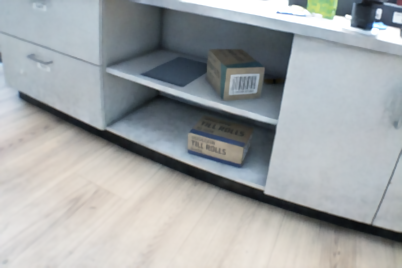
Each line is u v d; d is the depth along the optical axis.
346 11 0.939
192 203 0.896
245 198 0.956
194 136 0.975
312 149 0.790
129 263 0.655
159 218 0.813
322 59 0.726
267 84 1.085
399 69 0.671
